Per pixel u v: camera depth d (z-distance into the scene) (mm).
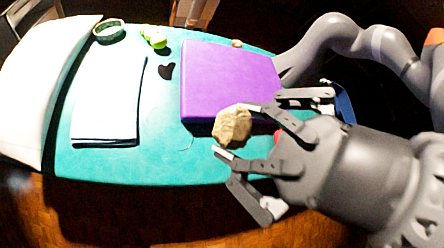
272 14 2427
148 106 399
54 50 214
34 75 173
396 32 136
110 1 1094
